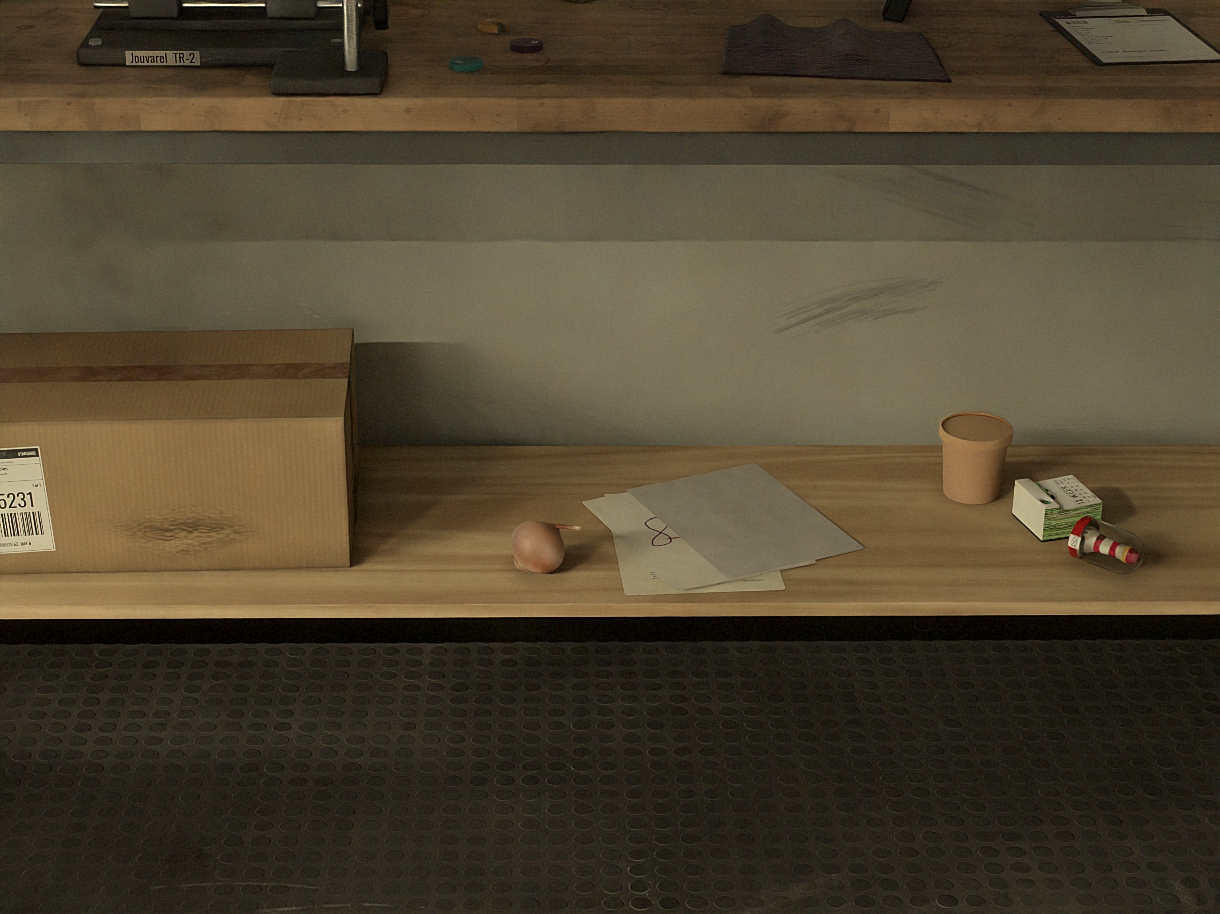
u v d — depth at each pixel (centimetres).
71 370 316.8
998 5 305.0
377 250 340.0
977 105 268.1
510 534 323.1
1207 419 354.5
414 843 291.8
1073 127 269.5
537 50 283.1
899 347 348.3
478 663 331.3
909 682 327.7
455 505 330.9
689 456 345.9
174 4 281.4
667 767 307.8
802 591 309.2
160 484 307.1
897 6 298.4
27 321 343.3
